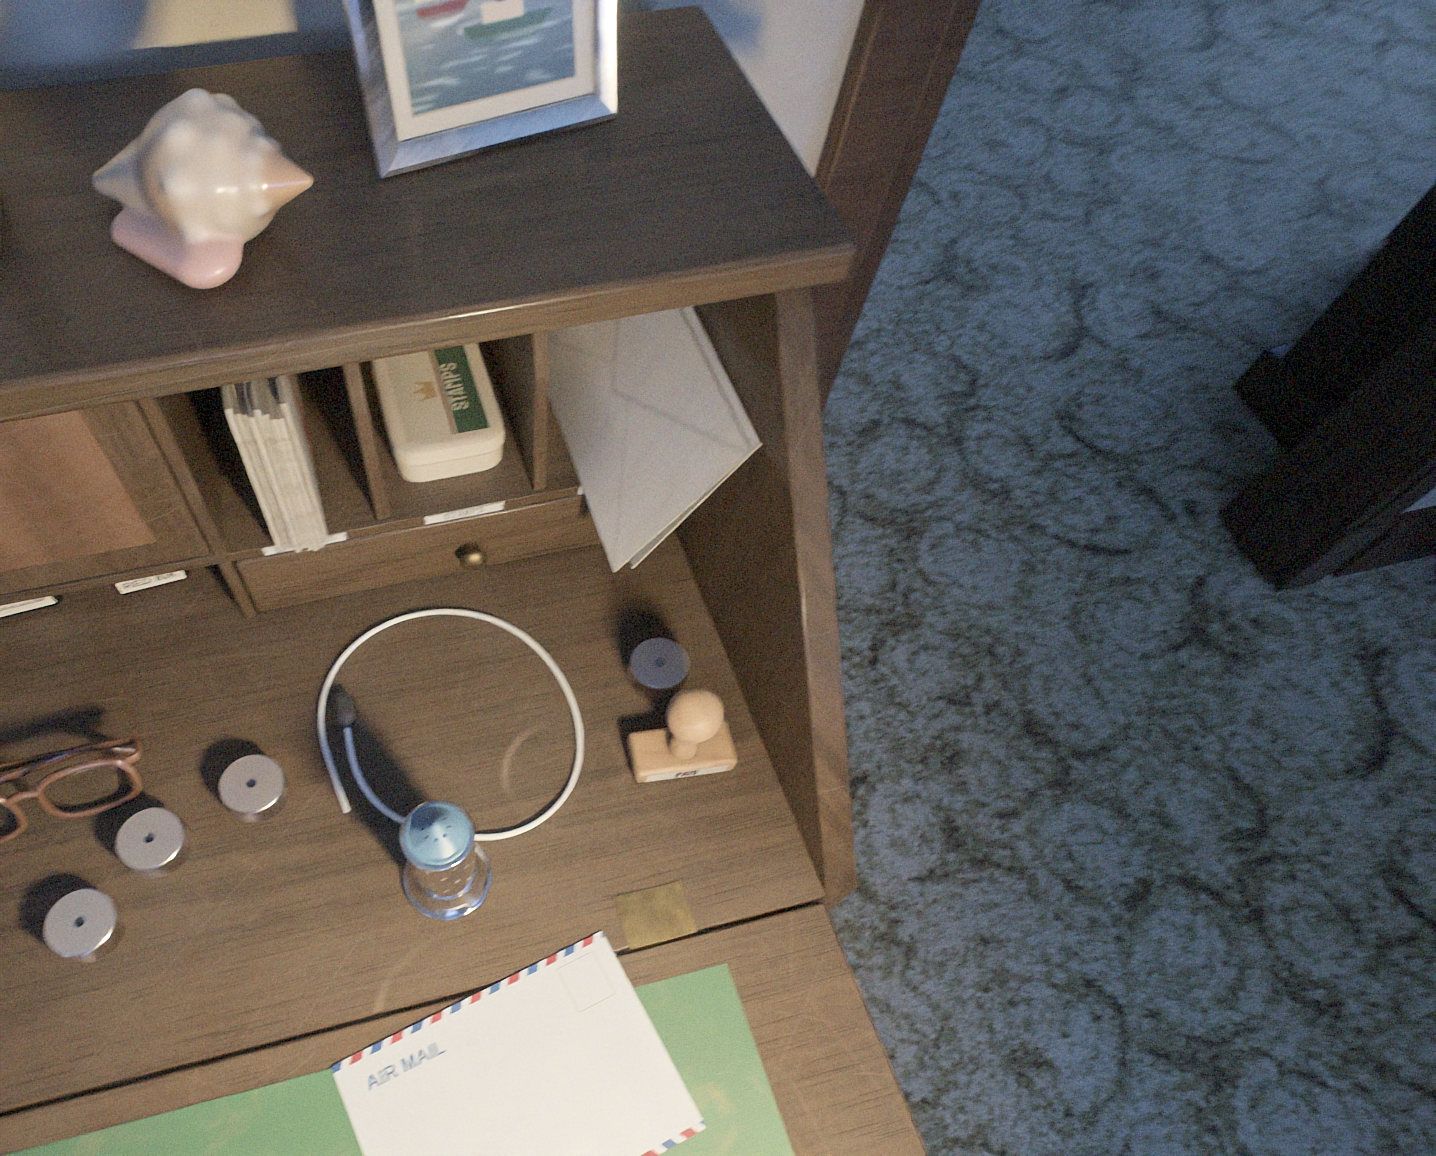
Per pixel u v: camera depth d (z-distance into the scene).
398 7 0.392
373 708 0.594
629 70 0.481
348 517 0.579
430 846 0.464
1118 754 1.421
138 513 0.514
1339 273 1.959
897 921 1.296
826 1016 0.508
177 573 0.626
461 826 0.473
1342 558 1.507
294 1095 0.486
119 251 0.409
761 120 0.461
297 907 0.533
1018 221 2.030
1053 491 1.668
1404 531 1.482
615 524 0.564
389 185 0.433
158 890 0.537
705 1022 0.505
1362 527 1.430
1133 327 1.873
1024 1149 1.161
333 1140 0.476
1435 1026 1.236
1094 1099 1.189
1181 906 1.310
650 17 0.505
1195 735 1.438
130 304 0.393
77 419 0.449
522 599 0.635
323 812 0.560
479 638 0.620
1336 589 1.572
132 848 0.530
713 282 0.413
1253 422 1.753
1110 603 1.554
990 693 1.470
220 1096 0.486
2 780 0.541
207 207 0.375
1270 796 1.391
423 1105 0.483
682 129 0.457
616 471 0.569
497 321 0.402
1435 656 1.511
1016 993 1.251
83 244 0.411
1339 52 2.366
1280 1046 1.222
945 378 1.799
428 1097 0.485
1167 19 2.432
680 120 0.460
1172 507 1.653
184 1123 0.479
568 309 0.406
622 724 0.591
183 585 0.638
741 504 0.535
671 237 0.418
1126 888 1.321
